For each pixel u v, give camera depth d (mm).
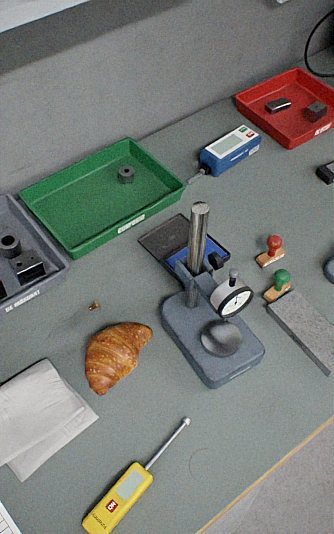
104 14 960
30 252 958
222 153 1108
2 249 981
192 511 737
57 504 743
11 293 953
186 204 1087
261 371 863
